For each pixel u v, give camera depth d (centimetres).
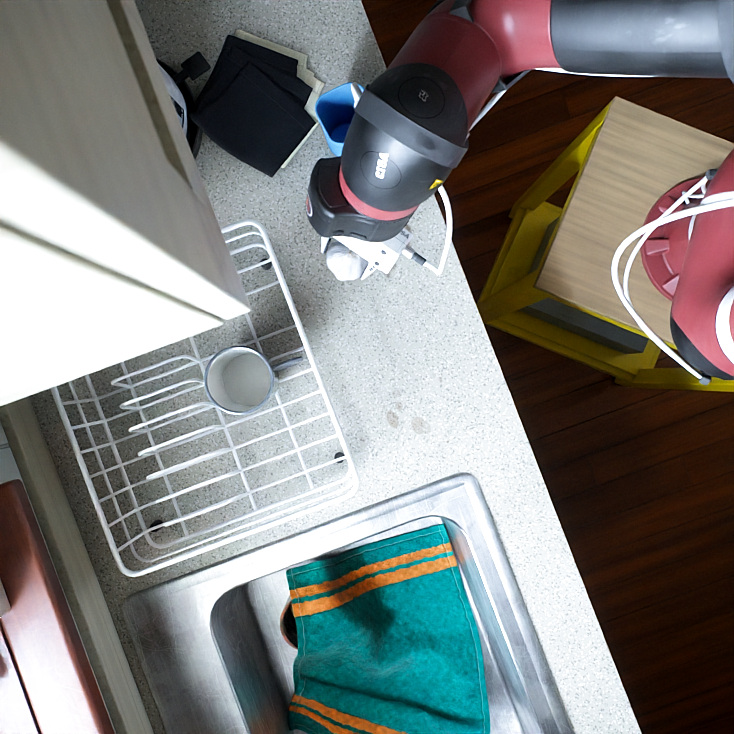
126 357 45.7
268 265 91.9
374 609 108.1
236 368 90.8
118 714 86.4
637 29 53.0
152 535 93.6
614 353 169.9
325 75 94.2
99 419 93.7
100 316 30.6
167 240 26.3
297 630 100.2
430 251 94.0
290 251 94.0
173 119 43.6
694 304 76.7
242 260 94.0
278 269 81.4
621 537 184.4
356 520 93.2
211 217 43.6
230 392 90.8
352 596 106.3
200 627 93.2
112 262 23.7
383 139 56.4
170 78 87.7
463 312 93.9
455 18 59.5
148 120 38.9
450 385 93.8
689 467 184.6
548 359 184.8
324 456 93.7
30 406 93.0
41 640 72.5
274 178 94.1
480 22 59.6
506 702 110.2
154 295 30.4
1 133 13.6
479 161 185.4
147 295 29.8
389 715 107.8
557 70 65.2
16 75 15.9
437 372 93.8
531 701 93.2
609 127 112.8
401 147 56.2
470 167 185.4
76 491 93.6
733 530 184.4
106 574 93.5
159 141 40.0
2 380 37.5
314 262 94.0
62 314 27.7
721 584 184.2
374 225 67.5
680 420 184.7
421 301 93.9
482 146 185.4
